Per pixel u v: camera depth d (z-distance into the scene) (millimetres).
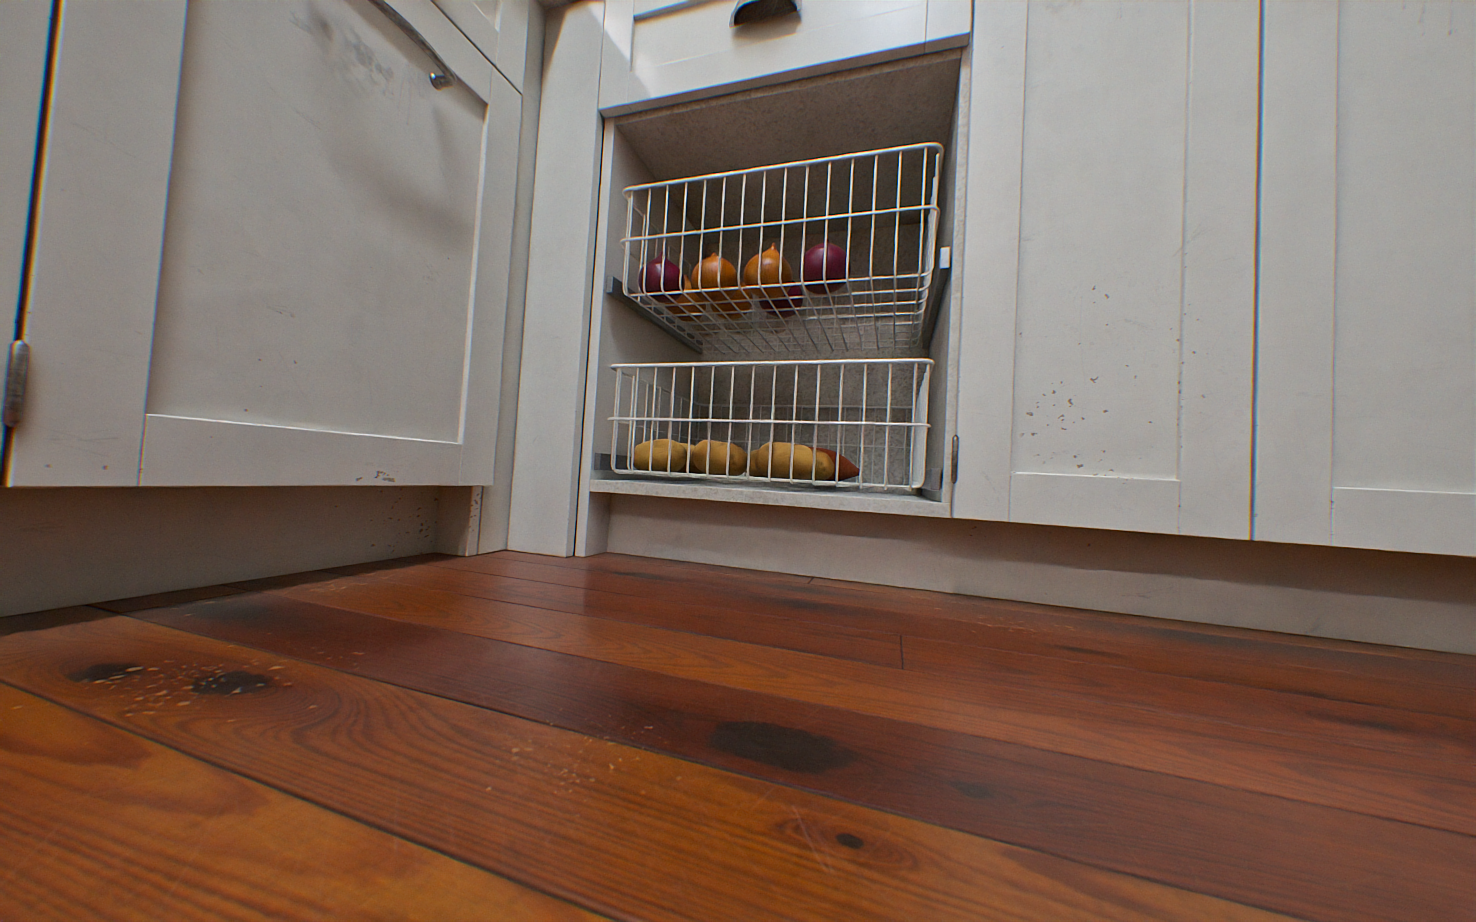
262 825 174
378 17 519
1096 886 168
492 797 195
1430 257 445
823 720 273
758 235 1060
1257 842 194
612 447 742
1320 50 471
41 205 317
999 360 544
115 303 349
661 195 899
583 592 520
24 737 216
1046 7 555
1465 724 315
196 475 394
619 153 761
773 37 657
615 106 721
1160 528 490
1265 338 472
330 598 448
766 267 685
